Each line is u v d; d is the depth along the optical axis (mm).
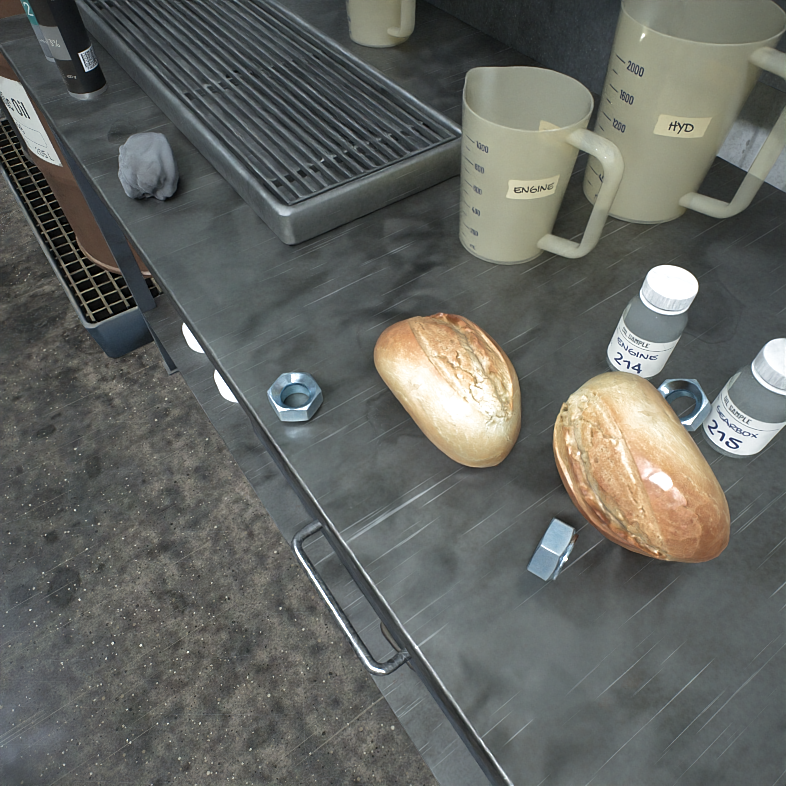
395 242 643
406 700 969
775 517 449
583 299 589
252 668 1222
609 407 400
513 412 444
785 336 559
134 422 1590
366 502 458
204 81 853
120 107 818
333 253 633
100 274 1715
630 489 380
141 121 796
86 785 1102
